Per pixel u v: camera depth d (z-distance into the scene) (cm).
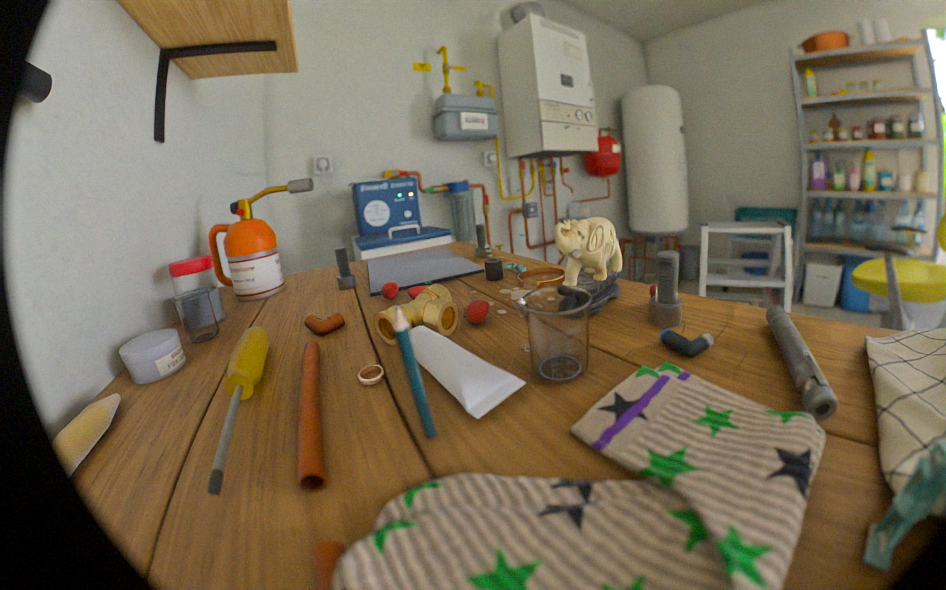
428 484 9.8
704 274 115.5
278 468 9.3
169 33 19.4
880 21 87.6
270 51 34.8
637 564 5.4
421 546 6.6
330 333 25.6
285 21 29.1
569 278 27.8
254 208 75.8
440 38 141.2
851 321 117.4
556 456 11.7
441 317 24.7
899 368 8.2
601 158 189.2
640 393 14.5
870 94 101.8
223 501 6.3
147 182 21.4
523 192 171.4
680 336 19.0
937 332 8.8
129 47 14.2
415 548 6.5
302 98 103.6
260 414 12.9
